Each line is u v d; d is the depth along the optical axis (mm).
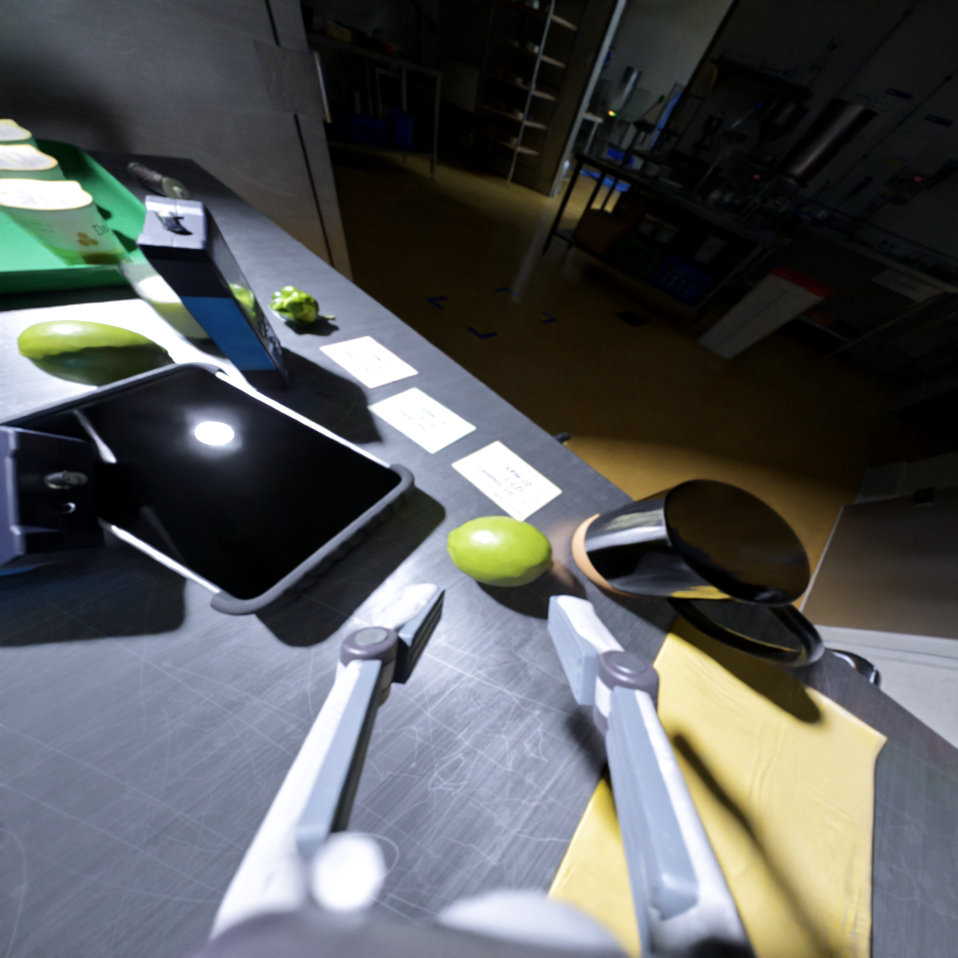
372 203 2755
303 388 278
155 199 179
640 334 2412
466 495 251
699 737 186
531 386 1717
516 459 284
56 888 114
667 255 2420
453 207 3177
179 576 177
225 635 167
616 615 221
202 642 163
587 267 3024
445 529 230
